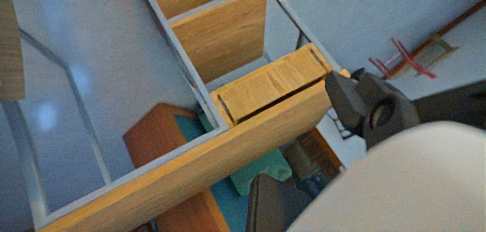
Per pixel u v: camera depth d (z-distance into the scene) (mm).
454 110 58
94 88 1826
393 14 3381
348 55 3771
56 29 1375
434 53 5280
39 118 1818
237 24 1249
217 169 1120
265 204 121
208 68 1420
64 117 1918
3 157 1992
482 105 51
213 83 2541
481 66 4887
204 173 1067
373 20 3222
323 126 5003
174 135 2228
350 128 82
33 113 1760
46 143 2062
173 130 2252
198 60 1322
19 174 2238
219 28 1209
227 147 936
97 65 1677
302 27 1067
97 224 905
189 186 1115
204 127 2527
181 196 1189
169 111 2380
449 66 5154
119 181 835
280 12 2166
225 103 935
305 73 982
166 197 1073
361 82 100
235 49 1403
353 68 4387
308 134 5097
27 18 1287
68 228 796
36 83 1583
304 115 1116
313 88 961
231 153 1027
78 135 2166
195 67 1356
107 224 964
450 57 5128
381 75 5811
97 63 1664
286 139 1330
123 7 1444
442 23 4833
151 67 1933
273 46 2541
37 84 1591
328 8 2487
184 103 2578
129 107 2194
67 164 2441
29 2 1241
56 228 788
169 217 2163
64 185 2735
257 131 962
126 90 2004
